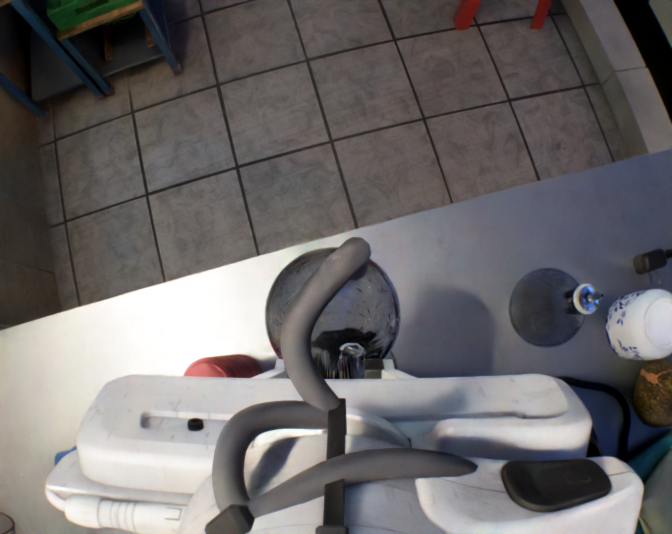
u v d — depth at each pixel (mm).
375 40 1854
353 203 1779
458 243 668
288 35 1863
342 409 137
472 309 657
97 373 657
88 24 1418
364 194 1782
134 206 1795
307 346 133
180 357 658
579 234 666
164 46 1663
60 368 659
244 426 125
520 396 219
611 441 630
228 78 1846
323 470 115
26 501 636
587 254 662
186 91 1844
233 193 1792
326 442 138
